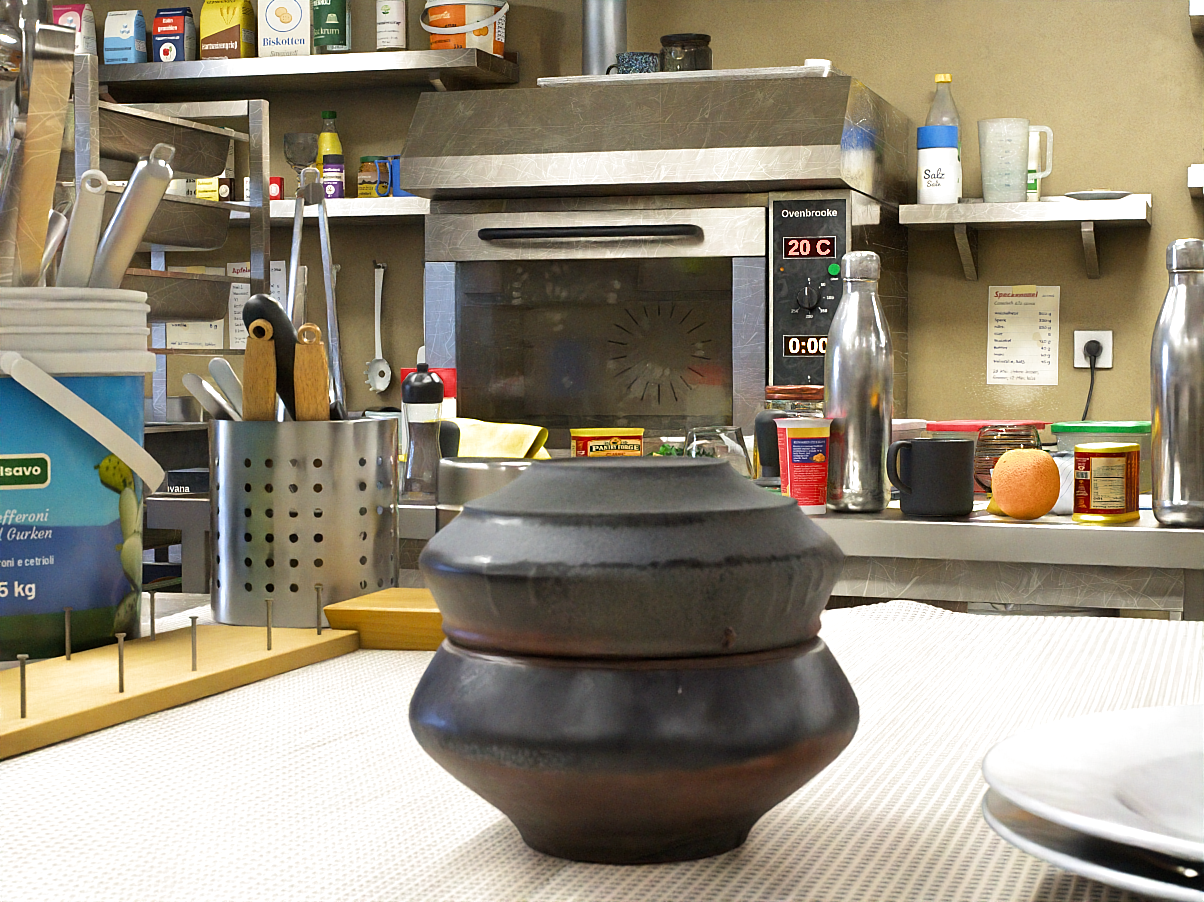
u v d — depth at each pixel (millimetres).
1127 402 4731
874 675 1224
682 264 4771
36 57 1150
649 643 734
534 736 728
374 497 1462
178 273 3162
